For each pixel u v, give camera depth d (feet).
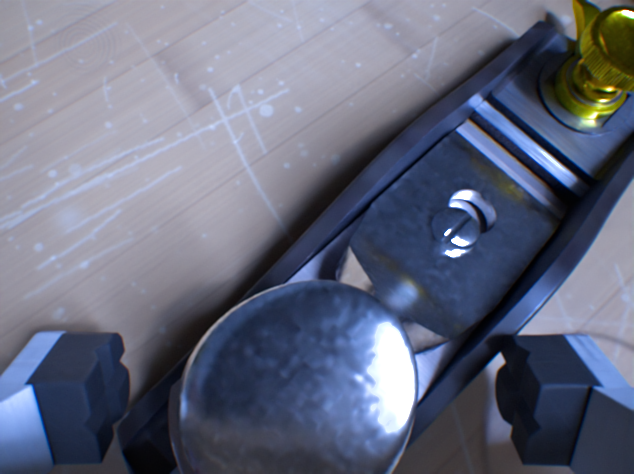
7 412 0.268
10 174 0.427
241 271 0.418
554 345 0.312
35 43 0.466
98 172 0.434
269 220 0.433
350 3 0.510
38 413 0.285
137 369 0.388
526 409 0.307
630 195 0.470
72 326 0.394
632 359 0.423
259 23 0.493
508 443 0.394
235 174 0.443
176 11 0.490
